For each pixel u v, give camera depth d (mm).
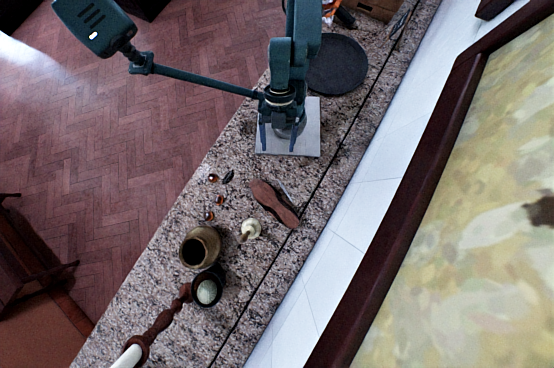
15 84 2109
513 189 135
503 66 209
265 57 1783
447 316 131
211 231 504
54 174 1745
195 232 495
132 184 1628
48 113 1934
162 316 410
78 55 2087
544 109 143
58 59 2115
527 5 202
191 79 390
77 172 1719
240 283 540
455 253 151
